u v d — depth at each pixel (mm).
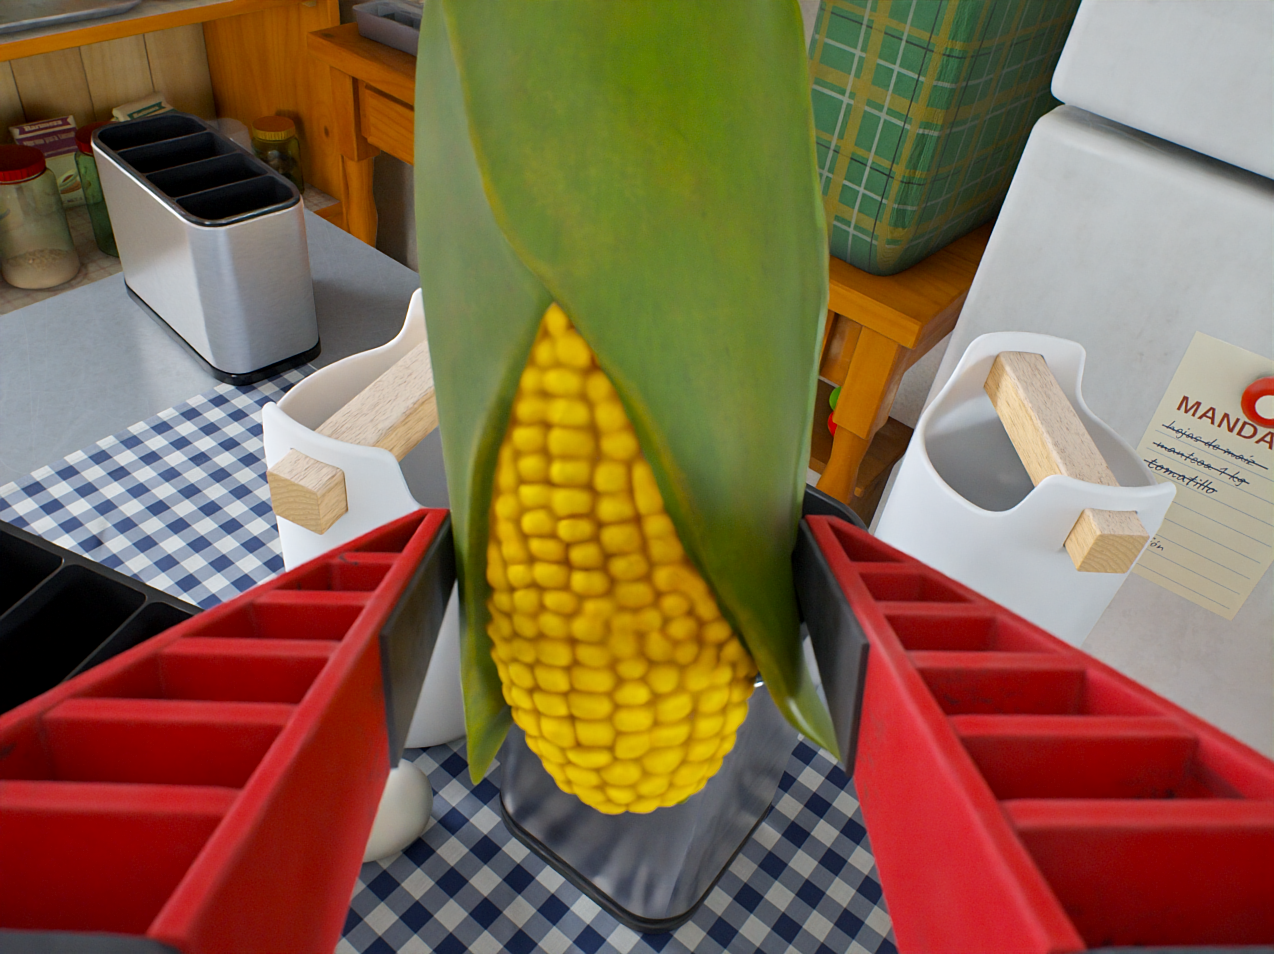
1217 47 516
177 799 75
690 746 134
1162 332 604
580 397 121
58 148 1601
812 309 139
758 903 466
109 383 688
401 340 463
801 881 477
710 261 121
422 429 415
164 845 75
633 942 445
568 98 117
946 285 1012
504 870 462
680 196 119
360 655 101
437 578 136
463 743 510
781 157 130
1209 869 77
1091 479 422
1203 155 575
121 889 77
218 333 673
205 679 101
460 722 487
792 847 490
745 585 126
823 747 132
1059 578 435
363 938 431
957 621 115
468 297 125
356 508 379
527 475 124
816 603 135
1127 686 97
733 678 134
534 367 121
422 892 450
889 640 107
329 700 91
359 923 435
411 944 432
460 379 128
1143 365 621
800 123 134
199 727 87
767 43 130
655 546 123
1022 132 1047
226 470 637
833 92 940
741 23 126
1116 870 77
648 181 117
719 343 122
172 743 88
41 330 723
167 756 89
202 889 65
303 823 83
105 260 1564
